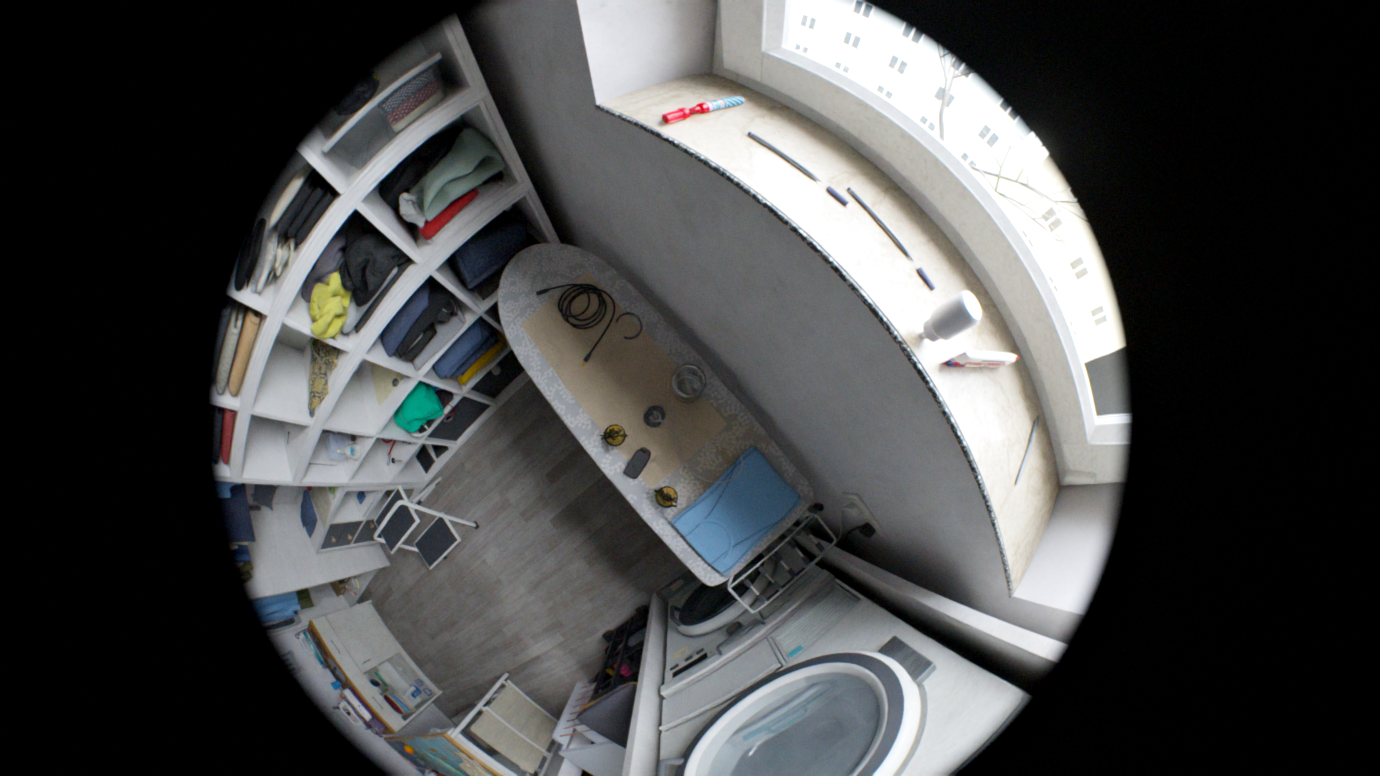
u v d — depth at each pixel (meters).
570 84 0.315
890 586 0.501
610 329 0.876
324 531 0.935
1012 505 0.256
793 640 0.652
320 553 0.984
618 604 1.626
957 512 0.343
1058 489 0.253
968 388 0.277
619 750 0.815
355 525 1.230
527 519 1.686
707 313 0.703
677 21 0.202
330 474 0.876
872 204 0.307
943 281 0.294
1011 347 0.285
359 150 0.318
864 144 0.303
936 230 0.306
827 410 0.550
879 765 0.138
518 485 1.710
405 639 1.538
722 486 0.797
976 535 0.313
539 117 0.488
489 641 1.576
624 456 0.834
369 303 0.615
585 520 1.687
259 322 0.241
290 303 0.320
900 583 0.482
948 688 0.199
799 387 0.587
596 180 0.593
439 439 1.536
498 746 0.859
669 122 0.318
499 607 1.613
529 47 0.235
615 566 1.655
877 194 0.311
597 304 0.886
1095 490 0.138
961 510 0.331
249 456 0.347
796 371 0.554
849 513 0.699
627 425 0.844
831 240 0.298
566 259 0.907
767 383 0.705
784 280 0.399
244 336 0.192
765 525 0.782
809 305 0.393
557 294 0.891
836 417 0.537
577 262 0.905
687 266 0.606
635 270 0.880
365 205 0.374
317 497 0.948
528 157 0.778
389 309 0.689
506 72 0.348
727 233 0.419
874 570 0.590
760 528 0.781
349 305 0.583
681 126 0.324
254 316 0.212
